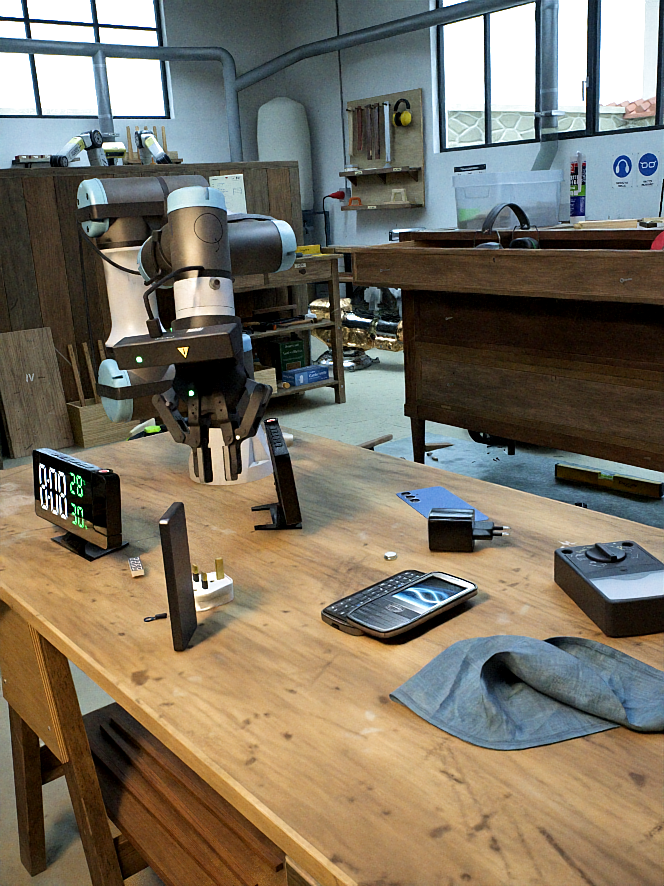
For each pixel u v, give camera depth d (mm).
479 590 895
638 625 783
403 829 566
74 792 1204
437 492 1190
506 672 713
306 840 561
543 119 5352
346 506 1161
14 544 1097
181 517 809
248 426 927
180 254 927
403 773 620
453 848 547
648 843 541
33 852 1489
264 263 1062
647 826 556
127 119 6707
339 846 554
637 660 714
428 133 6370
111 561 1026
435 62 6233
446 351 2915
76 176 4194
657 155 5038
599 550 880
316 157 7407
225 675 763
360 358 5785
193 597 840
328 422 4449
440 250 2478
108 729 1440
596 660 729
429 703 694
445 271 2486
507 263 2307
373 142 6776
